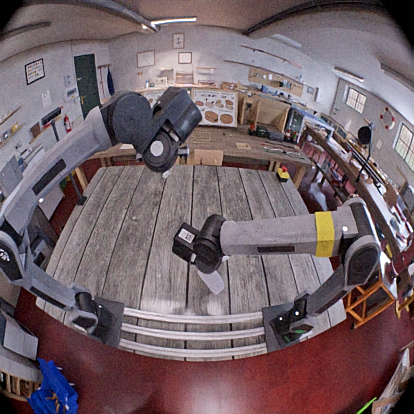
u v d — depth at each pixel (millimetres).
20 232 108
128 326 399
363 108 2301
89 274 503
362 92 2136
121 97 144
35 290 150
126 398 631
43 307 351
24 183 98
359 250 118
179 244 340
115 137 159
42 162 112
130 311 434
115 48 2813
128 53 3013
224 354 372
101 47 2412
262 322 448
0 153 614
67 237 592
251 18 1798
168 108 196
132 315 425
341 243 155
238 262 595
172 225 694
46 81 1190
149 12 1616
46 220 829
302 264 587
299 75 3340
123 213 720
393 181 1638
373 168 1062
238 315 449
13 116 712
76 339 807
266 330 408
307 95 3706
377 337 645
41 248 550
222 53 3239
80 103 2374
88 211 712
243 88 3344
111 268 537
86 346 803
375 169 1029
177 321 431
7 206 81
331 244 155
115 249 592
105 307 413
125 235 641
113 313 410
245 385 771
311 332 385
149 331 403
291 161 1127
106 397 585
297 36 1830
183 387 763
